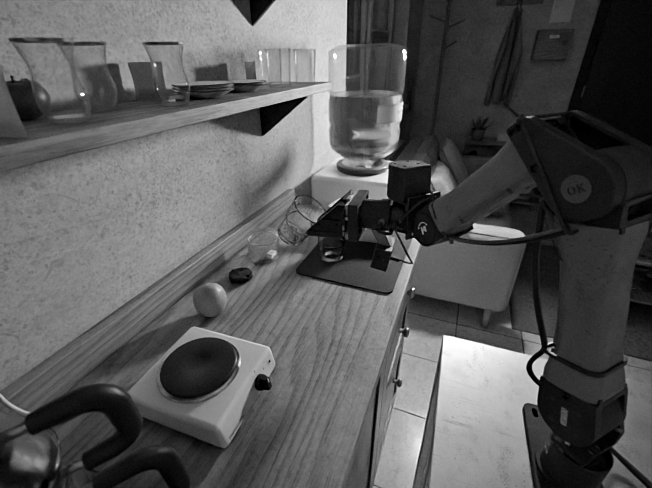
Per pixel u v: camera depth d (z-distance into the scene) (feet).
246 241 3.291
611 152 1.003
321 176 4.198
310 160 4.571
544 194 1.120
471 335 6.133
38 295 1.739
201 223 2.784
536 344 5.914
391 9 8.511
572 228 1.100
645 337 5.985
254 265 2.964
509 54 9.642
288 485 1.437
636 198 0.983
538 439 1.545
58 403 0.856
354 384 1.872
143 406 1.616
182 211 2.566
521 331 6.201
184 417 1.542
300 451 1.560
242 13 2.817
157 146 2.259
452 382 1.860
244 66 2.956
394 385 4.510
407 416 4.786
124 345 2.163
